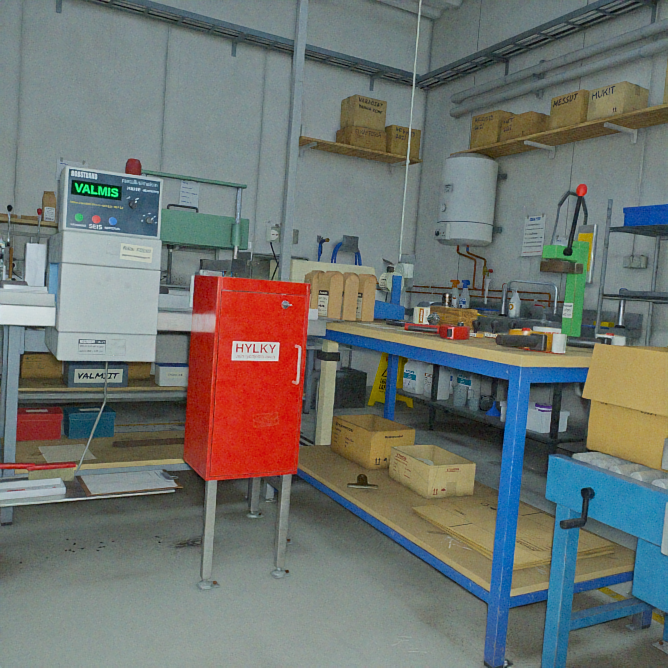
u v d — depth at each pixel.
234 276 3.048
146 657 1.698
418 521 2.235
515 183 5.067
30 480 2.230
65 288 1.993
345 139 5.527
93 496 2.190
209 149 5.200
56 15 4.598
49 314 2.038
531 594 1.798
